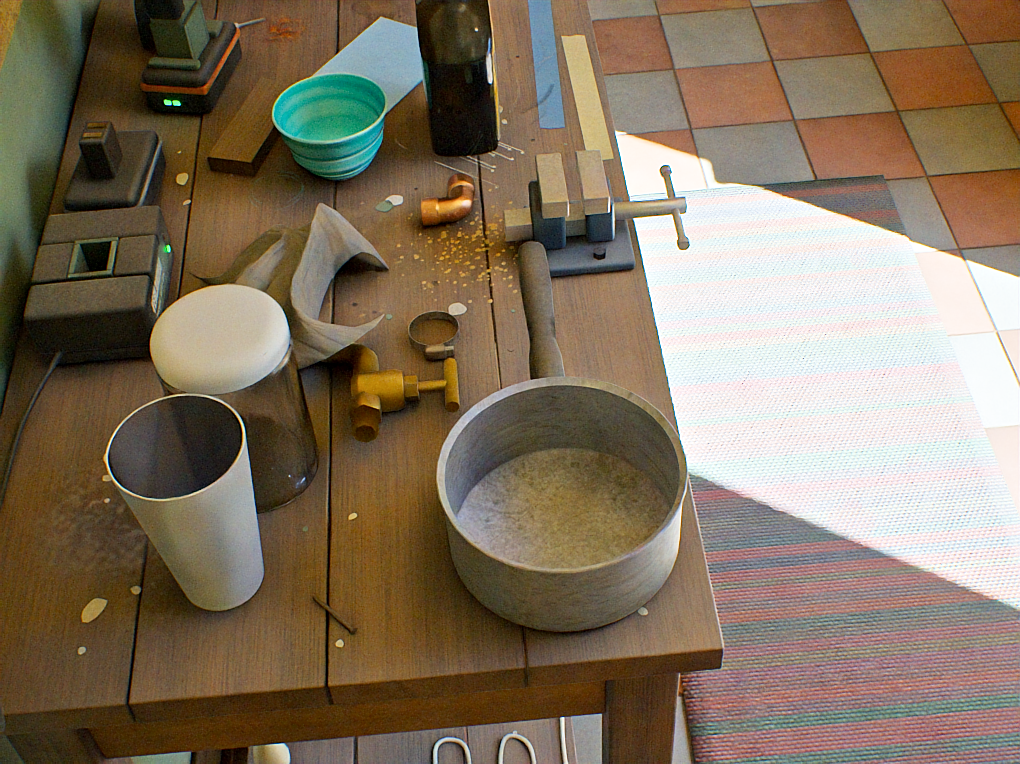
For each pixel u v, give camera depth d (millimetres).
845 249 2331
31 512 1023
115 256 1122
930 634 1813
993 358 2151
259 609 952
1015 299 2236
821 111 2606
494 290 1157
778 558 1910
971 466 1999
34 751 993
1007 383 2114
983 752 1694
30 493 1035
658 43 2790
